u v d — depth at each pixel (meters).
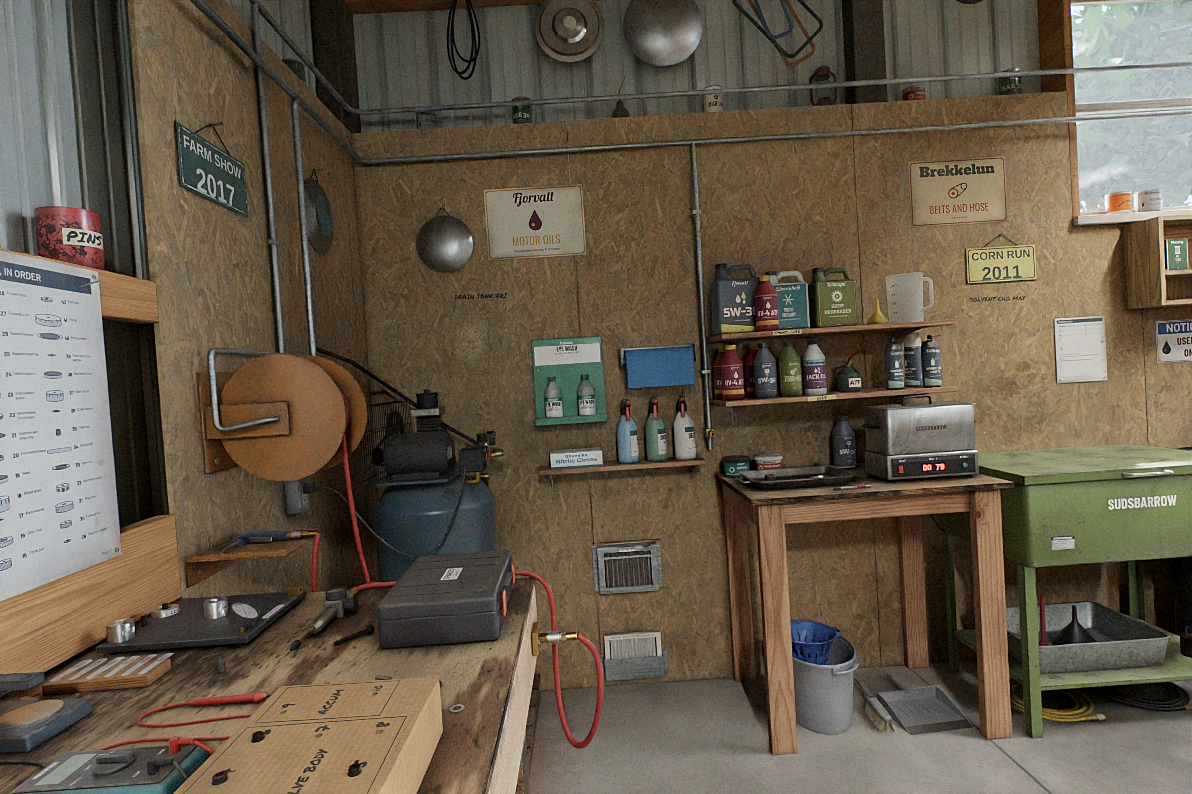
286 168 2.051
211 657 1.075
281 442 1.539
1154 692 2.446
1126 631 2.459
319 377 1.537
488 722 0.814
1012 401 2.763
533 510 2.744
